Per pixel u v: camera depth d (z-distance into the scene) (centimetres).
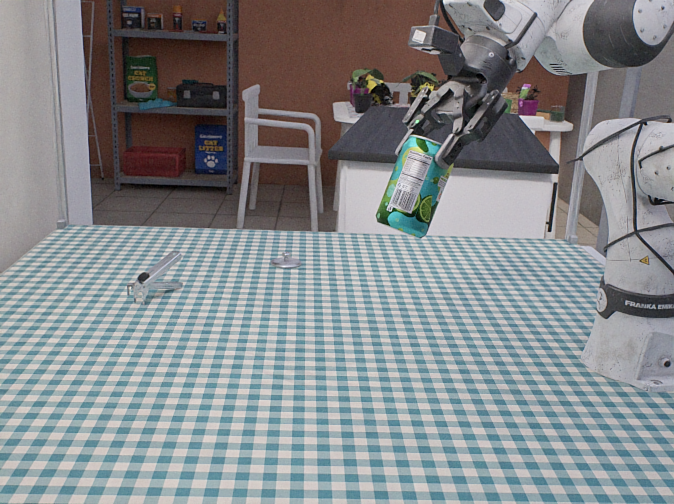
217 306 137.8
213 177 543.5
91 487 83.8
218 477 86.6
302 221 473.1
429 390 109.3
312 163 441.0
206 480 85.9
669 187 104.9
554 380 114.1
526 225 213.2
